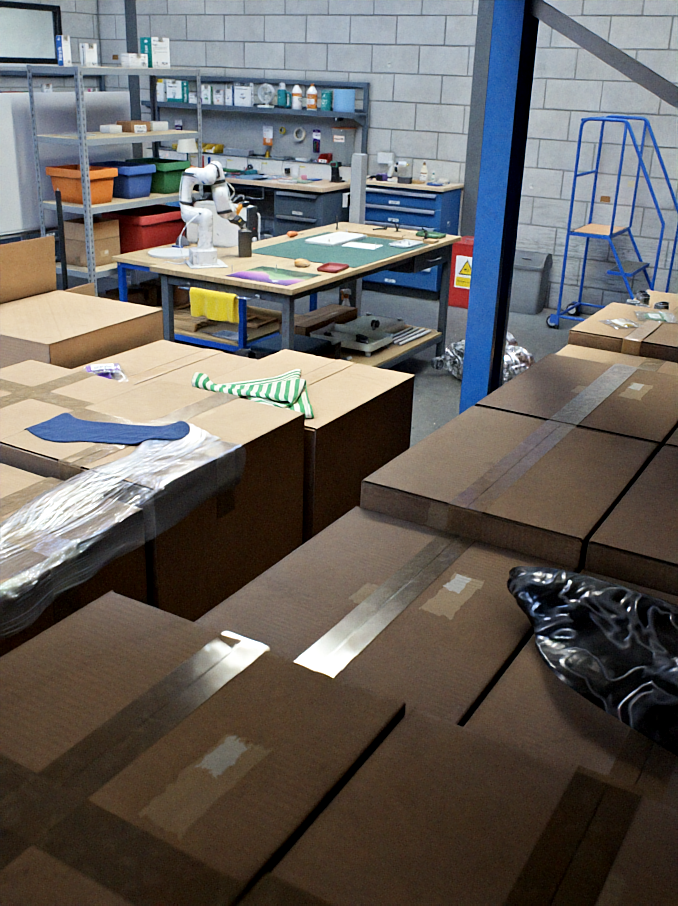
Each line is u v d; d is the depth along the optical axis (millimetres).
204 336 6231
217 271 4900
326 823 640
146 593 1459
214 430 1636
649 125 7074
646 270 7507
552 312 7897
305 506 1830
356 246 5667
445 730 733
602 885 597
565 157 7556
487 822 645
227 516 1593
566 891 591
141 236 6752
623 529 1212
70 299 2542
